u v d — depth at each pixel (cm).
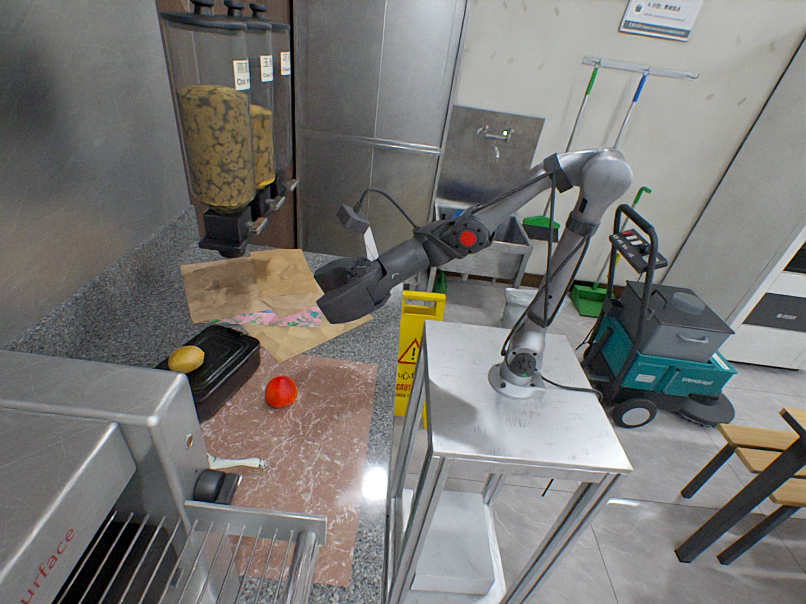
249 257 115.0
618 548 151.6
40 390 24.9
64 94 69.0
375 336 93.7
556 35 218.0
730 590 144.4
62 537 20.5
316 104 201.6
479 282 302.2
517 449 73.0
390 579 121.0
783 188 212.9
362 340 92.0
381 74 195.0
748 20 210.6
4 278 62.6
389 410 76.4
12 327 65.1
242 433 68.1
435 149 211.0
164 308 92.2
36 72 63.4
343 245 245.2
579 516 82.1
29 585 18.8
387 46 188.4
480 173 260.6
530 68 227.2
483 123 243.8
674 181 258.6
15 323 65.5
